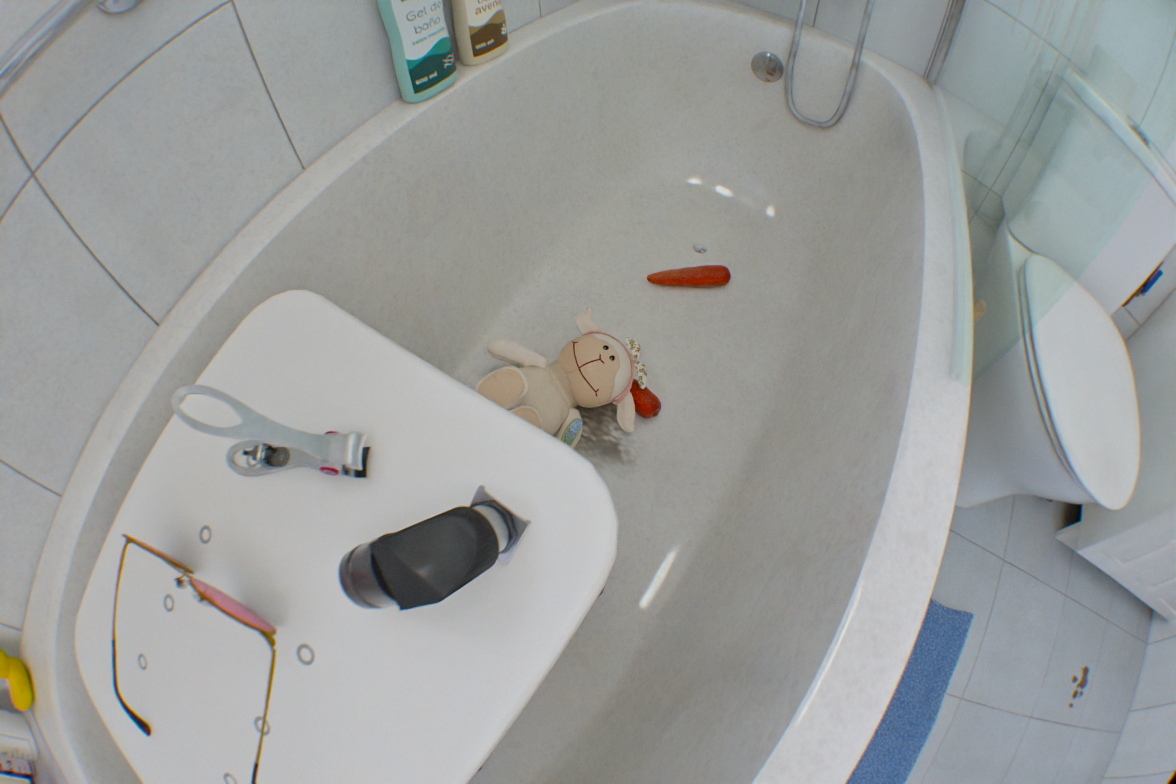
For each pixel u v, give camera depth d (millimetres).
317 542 203
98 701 123
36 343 200
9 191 119
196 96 275
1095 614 535
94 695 125
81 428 277
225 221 386
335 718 159
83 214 216
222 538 200
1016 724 469
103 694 128
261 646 173
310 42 356
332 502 214
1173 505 273
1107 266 442
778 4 679
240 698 156
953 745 498
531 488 218
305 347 260
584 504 213
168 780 111
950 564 705
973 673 575
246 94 328
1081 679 452
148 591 178
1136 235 343
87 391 278
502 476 221
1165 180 217
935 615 649
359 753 150
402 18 390
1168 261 353
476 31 496
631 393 723
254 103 343
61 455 251
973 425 655
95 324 271
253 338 266
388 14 381
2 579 141
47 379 222
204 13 224
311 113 417
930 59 572
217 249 393
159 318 351
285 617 182
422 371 249
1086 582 592
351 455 202
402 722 161
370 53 436
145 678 147
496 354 698
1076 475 348
